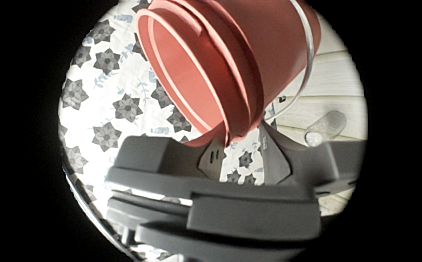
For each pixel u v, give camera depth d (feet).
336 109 1.306
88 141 1.142
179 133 1.513
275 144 0.264
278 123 2.124
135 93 1.273
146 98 1.315
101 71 1.109
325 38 1.132
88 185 1.163
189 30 0.265
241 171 1.998
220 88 0.294
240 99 0.332
